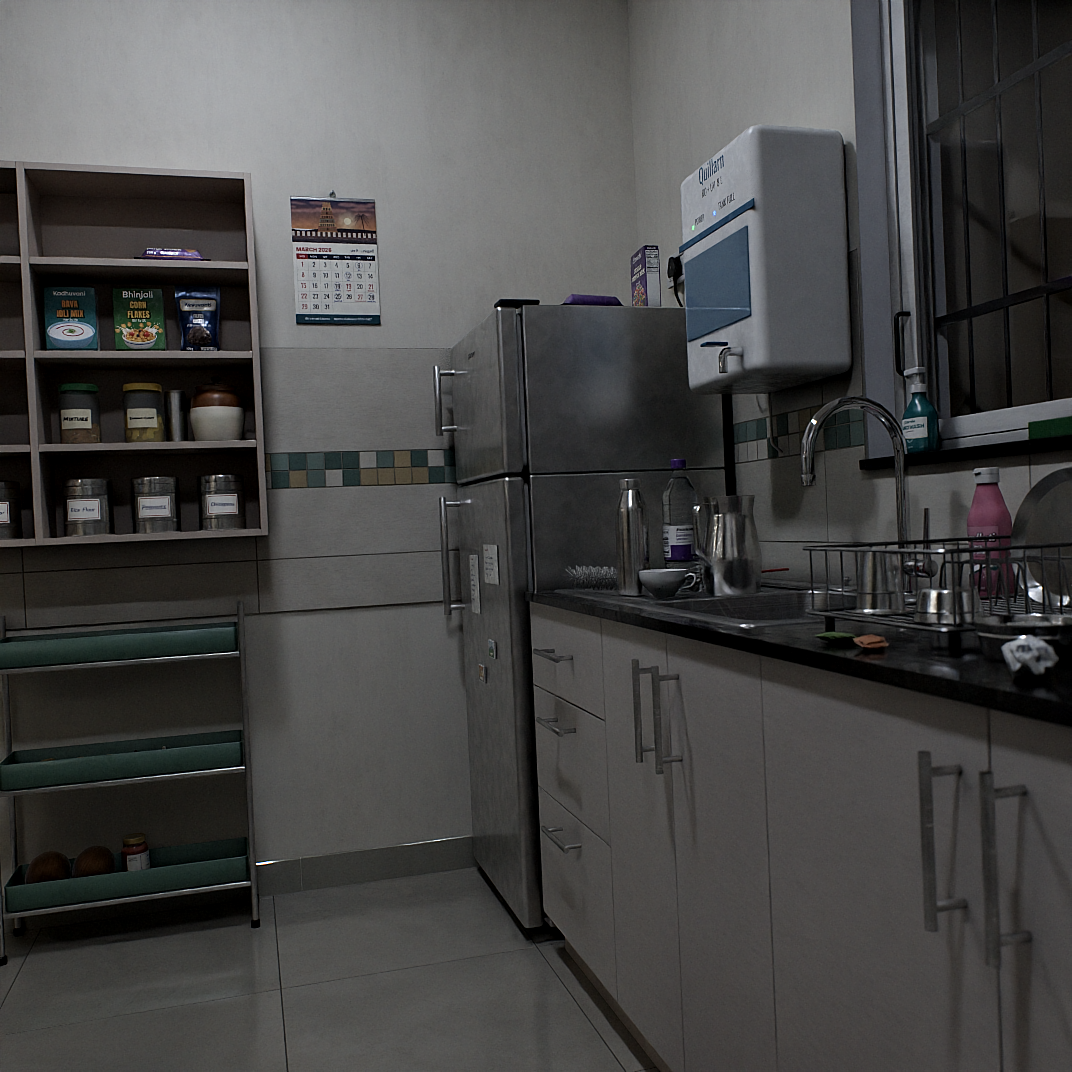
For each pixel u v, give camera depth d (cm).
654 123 303.5
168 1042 207.3
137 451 265.4
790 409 235.0
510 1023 208.8
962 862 97.0
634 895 182.6
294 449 290.6
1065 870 84.6
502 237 308.2
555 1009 214.0
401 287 299.8
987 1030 94.7
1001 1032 93.3
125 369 276.4
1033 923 88.4
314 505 292.1
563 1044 199.5
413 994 223.7
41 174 256.4
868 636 118.3
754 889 138.1
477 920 263.9
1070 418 156.1
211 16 285.0
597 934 203.8
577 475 249.7
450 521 303.1
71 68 275.1
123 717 278.8
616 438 252.5
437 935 255.4
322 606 292.8
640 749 166.0
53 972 243.6
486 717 275.4
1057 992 86.1
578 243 314.9
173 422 271.8
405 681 300.2
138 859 266.6
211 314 271.5
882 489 202.7
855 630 136.4
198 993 229.0
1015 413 177.9
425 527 301.0
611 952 196.1
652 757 171.2
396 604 299.5
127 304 265.4
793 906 128.2
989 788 87.1
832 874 119.1
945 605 122.4
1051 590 139.5
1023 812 88.9
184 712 283.2
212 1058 200.2
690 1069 162.0
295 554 290.7
